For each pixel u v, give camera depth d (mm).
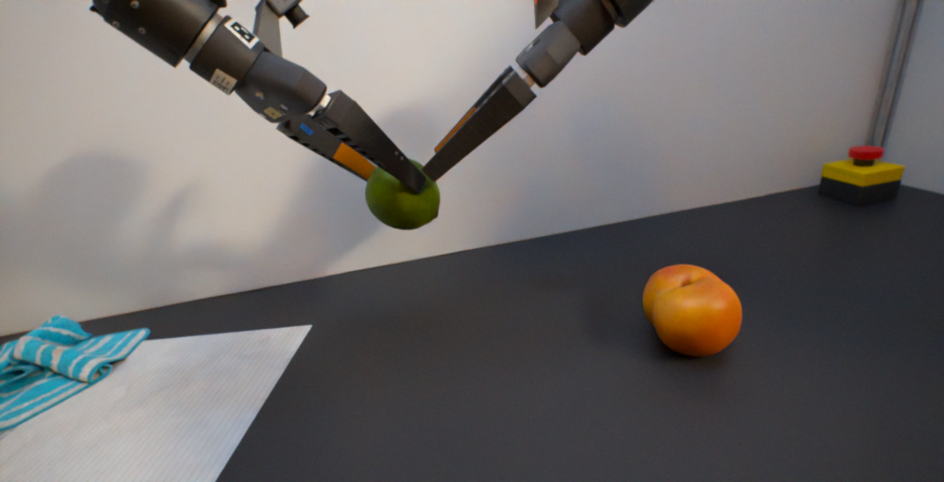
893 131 693
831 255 529
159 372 498
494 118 318
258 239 640
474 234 686
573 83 617
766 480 286
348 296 606
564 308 504
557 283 559
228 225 626
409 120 605
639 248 617
